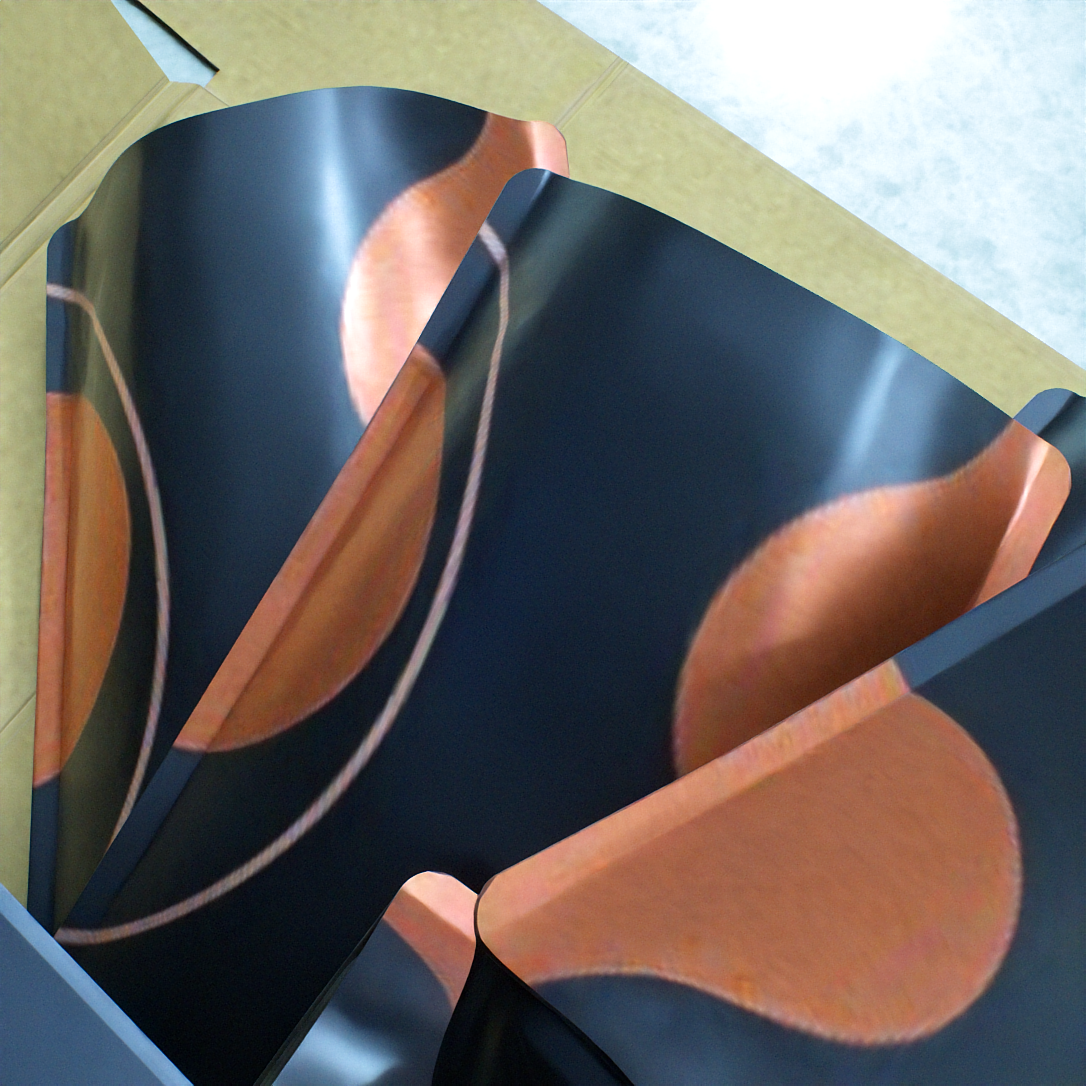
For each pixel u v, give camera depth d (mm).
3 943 426
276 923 557
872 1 737
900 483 539
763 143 720
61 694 642
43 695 643
